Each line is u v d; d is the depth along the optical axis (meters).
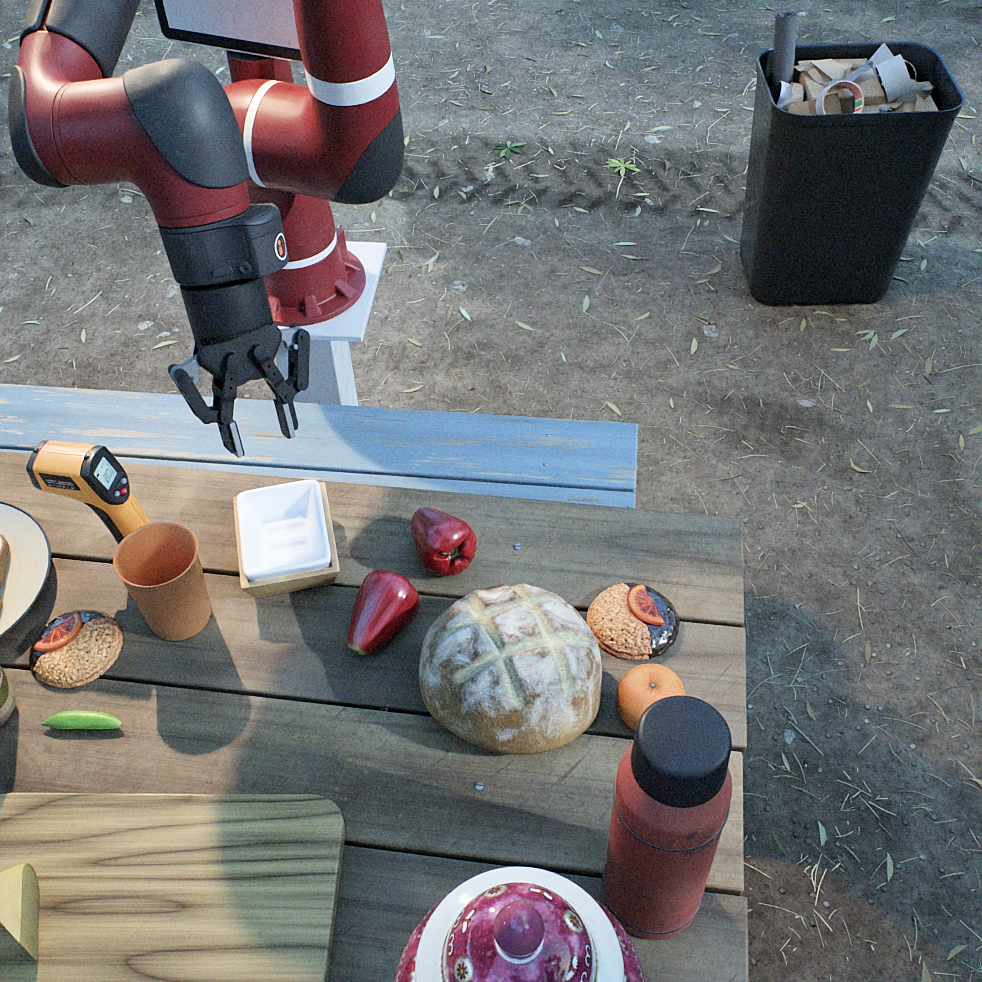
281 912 0.896
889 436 2.305
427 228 2.837
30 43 0.975
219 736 1.025
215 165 0.927
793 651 1.962
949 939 1.628
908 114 2.198
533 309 2.612
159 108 0.900
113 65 1.033
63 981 0.866
